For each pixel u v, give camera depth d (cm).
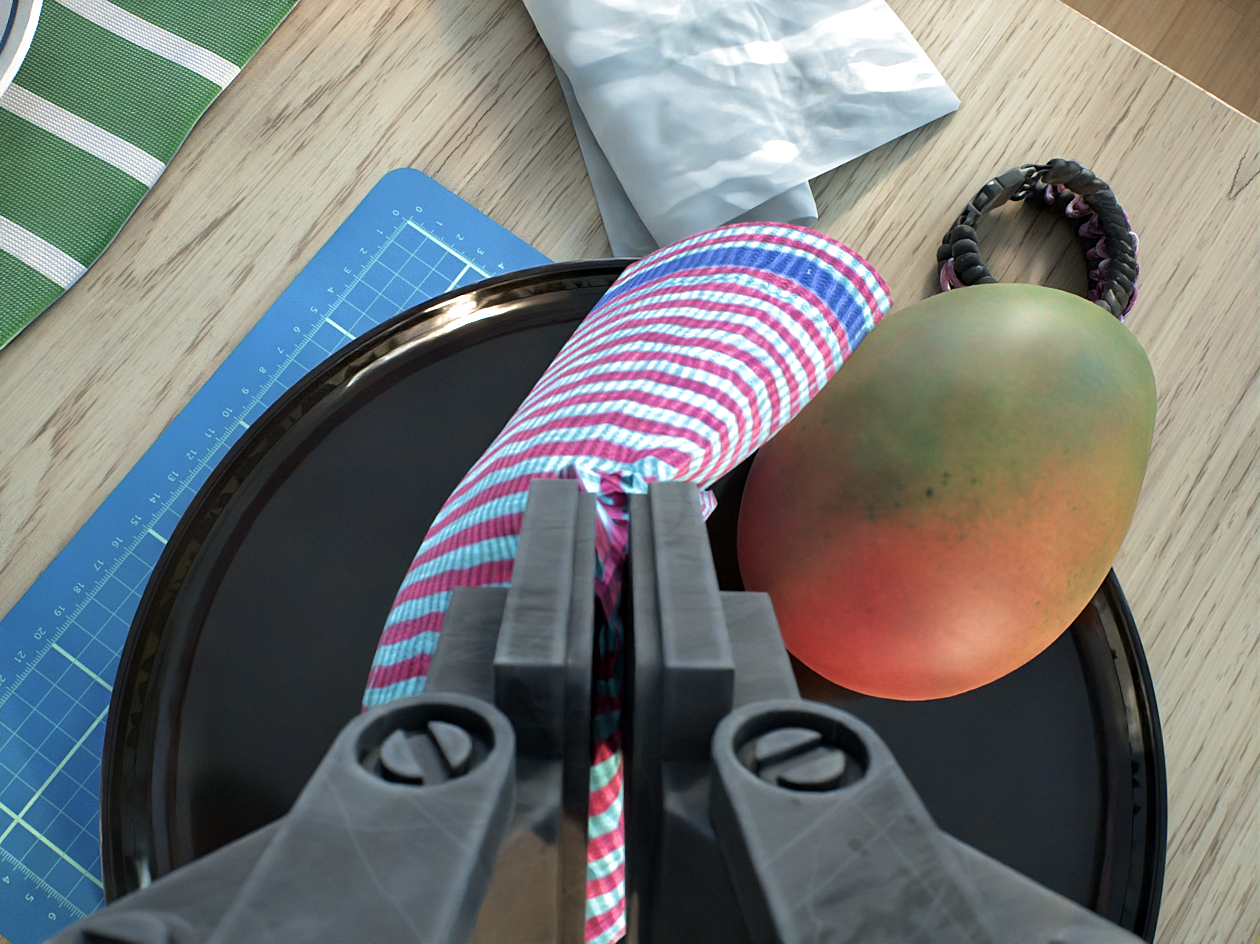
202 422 38.2
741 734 7.4
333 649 36.1
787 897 5.8
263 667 35.9
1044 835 36.3
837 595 29.8
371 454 37.7
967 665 30.0
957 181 42.1
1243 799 37.0
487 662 9.0
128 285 39.6
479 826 6.2
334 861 5.9
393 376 38.1
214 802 34.8
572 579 9.0
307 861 5.9
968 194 42.0
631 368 14.5
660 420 13.1
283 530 36.9
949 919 5.7
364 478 37.5
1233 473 39.8
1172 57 131.1
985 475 28.5
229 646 36.0
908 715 36.9
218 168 40.8
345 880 5.8
